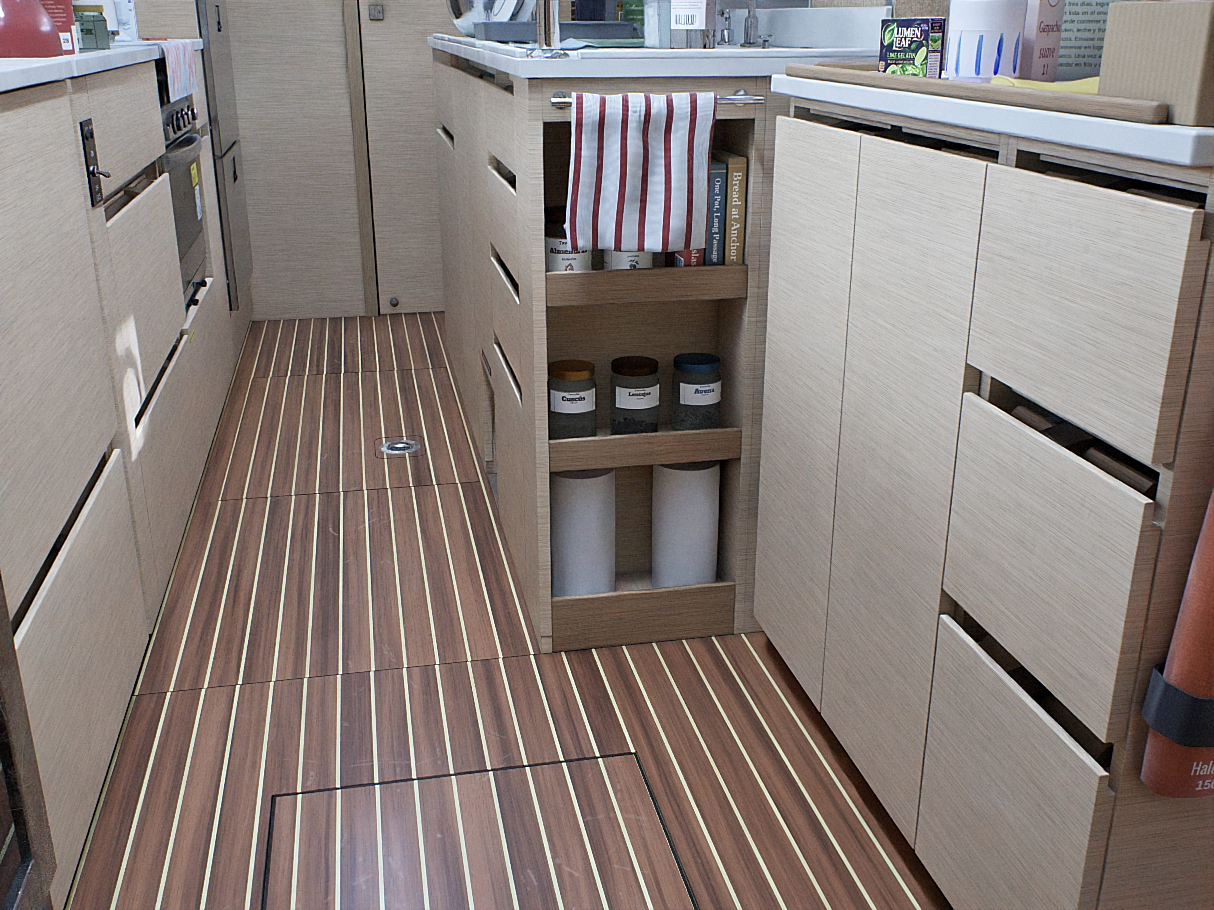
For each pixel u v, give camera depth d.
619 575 2.088
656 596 1.958
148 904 1.400
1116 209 0.940
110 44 2.456
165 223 2.379
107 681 1.624
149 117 2.280
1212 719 0.939
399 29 3.854
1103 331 0.967
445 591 2.163
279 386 3.363
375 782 1.623
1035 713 1.111
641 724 1.756
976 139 1.183
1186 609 0.932
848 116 1.543
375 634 2.012
